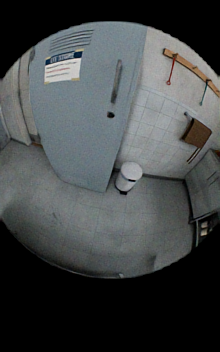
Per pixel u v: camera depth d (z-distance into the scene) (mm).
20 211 528
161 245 520
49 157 685
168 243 519
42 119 431
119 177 999
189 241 419
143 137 893
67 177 870
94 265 329
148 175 1307
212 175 603
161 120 733
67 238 540
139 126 821
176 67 367
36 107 376
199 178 862
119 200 1009
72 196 941
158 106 655
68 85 299
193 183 959
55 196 879
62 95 332
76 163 658
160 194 1113
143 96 628
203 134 594
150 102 649
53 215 696
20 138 1256
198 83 370
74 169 725
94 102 347
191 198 881
